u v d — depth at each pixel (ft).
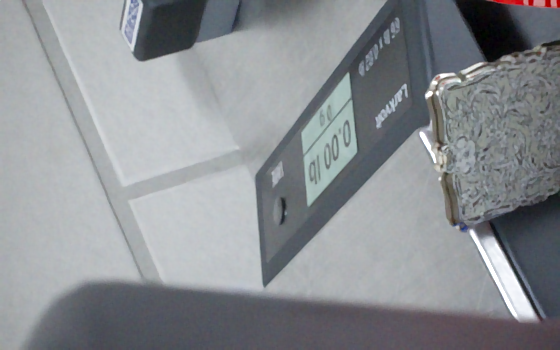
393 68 2.275
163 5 2.870
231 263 3.231
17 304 3.007
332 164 2.532
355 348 0.165
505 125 1.920
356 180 2.415
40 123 3.181
